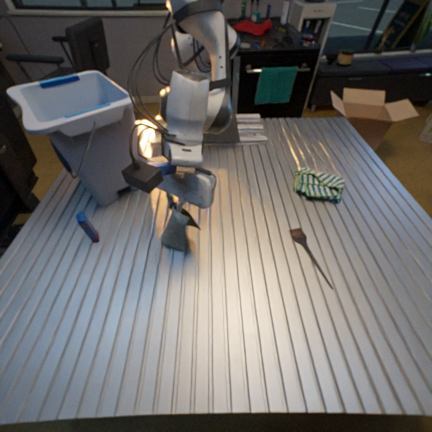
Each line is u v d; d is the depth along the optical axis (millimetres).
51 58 1638
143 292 615
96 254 695
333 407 458
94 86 813
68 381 491
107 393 476
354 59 2738
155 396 479
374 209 799
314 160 989
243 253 690
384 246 699
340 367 499
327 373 492
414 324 555
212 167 965
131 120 687
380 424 960
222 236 747
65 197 860
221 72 543
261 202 844
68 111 805
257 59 1650
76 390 481
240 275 644
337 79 2474
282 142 1085
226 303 594
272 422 960
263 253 689
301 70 1649
